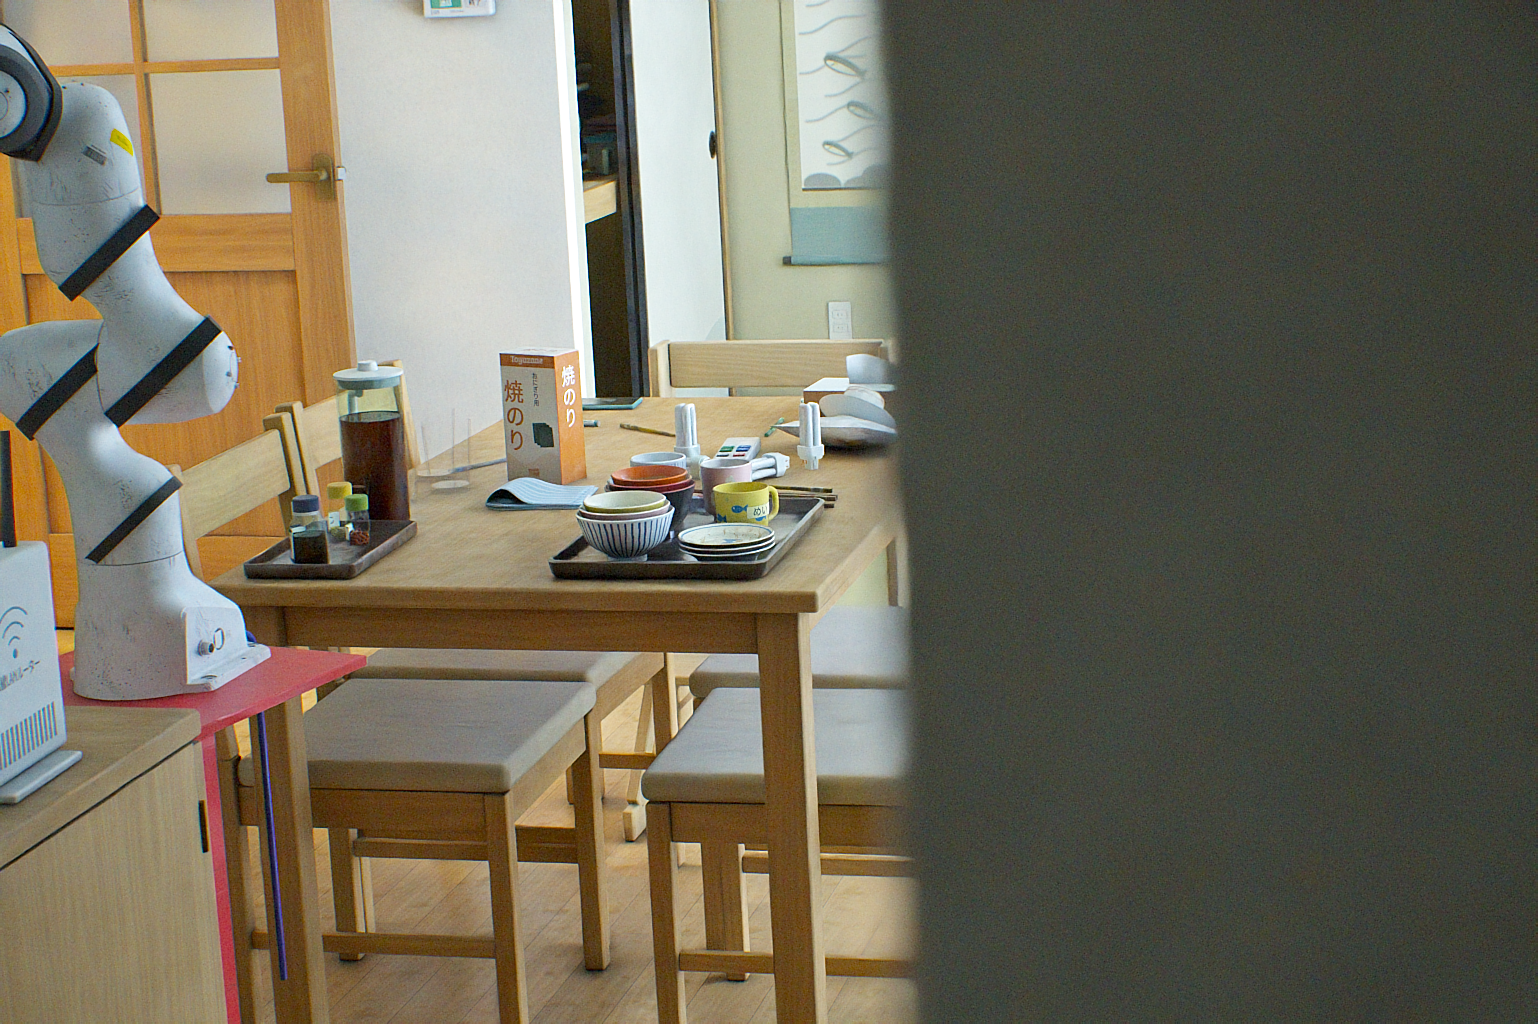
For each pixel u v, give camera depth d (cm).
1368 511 11.4
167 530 294.8
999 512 11.7
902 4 11.4
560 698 428.0
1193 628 11.6
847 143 921.2
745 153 931.1
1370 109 11.0
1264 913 11.8
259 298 648.7
